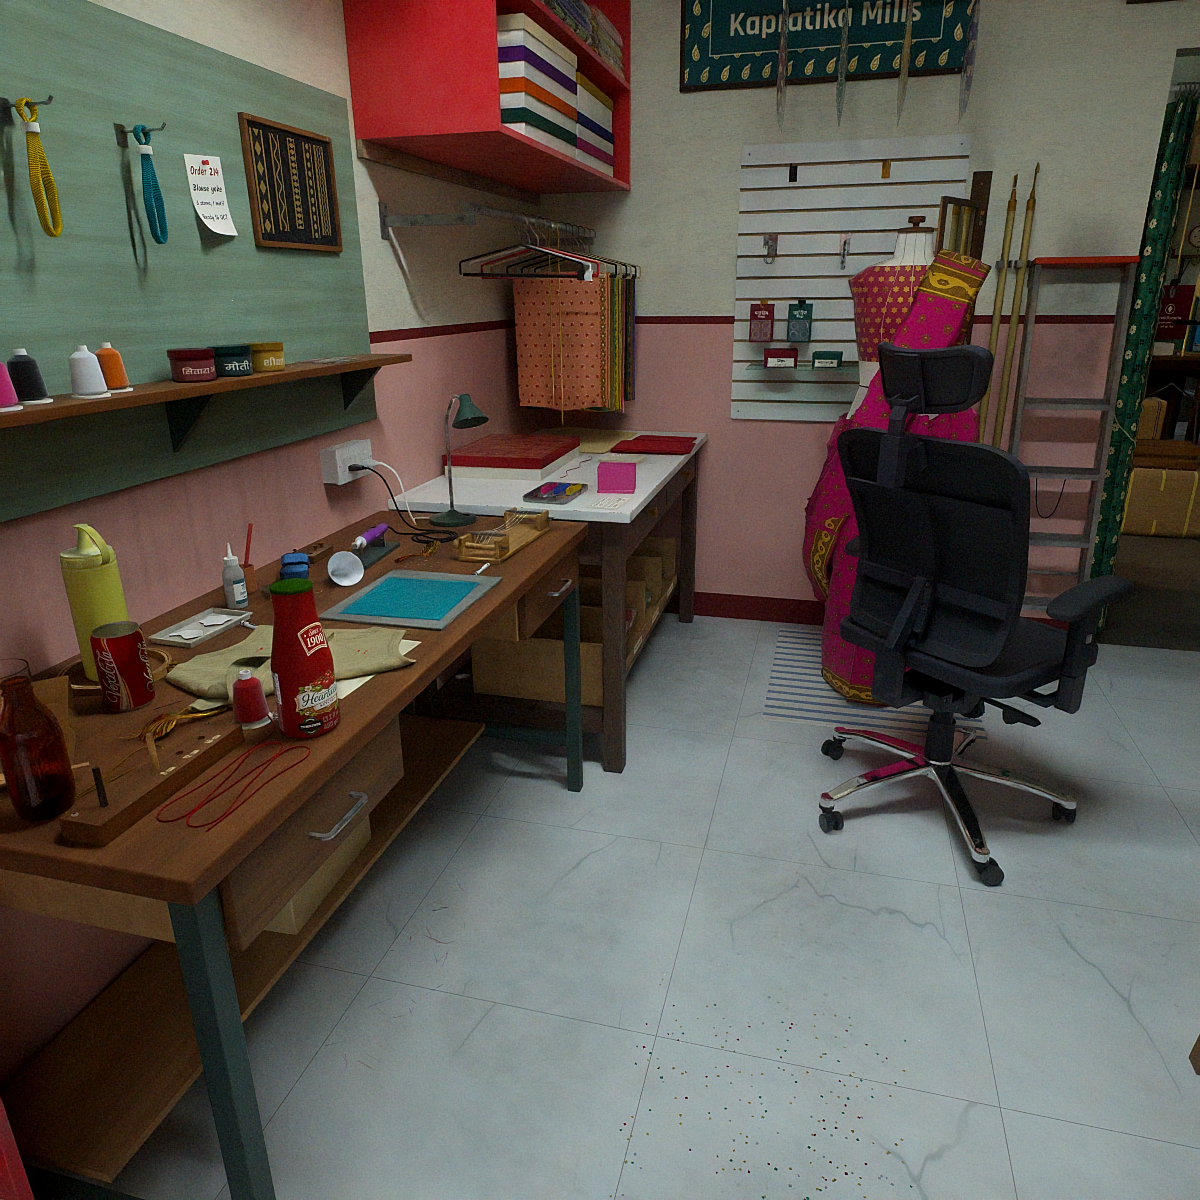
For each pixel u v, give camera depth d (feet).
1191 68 20.522
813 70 9.848
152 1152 4.719
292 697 3.733
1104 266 9.674
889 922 6.374
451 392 9.088
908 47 8.680
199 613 5.222
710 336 11.128
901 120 9.812
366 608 5.328
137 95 4.778
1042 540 10.203
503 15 7.082
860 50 9.668
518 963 6.022
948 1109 4.918
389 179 7.542
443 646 4.798
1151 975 5.859
